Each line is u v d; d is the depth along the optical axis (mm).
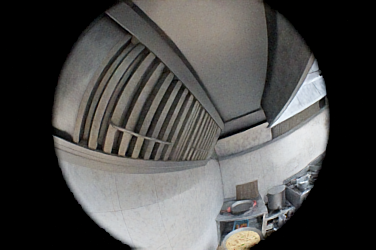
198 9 158
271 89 521
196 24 223
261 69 424
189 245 253
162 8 138
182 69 351
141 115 309
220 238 548
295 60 145
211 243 414
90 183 133
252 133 1472
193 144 593
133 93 266
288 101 310
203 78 505
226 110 870
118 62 183
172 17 183
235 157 1743
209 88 585
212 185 1169
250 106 852
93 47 84
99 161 172
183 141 493
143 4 99
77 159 99
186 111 455
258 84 556
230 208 937
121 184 266
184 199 577
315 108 632
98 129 161
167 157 423
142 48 200
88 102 132
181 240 263
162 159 405
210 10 160
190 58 380
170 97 356
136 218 207
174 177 610
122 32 130
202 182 945
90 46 74
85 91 107
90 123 156
